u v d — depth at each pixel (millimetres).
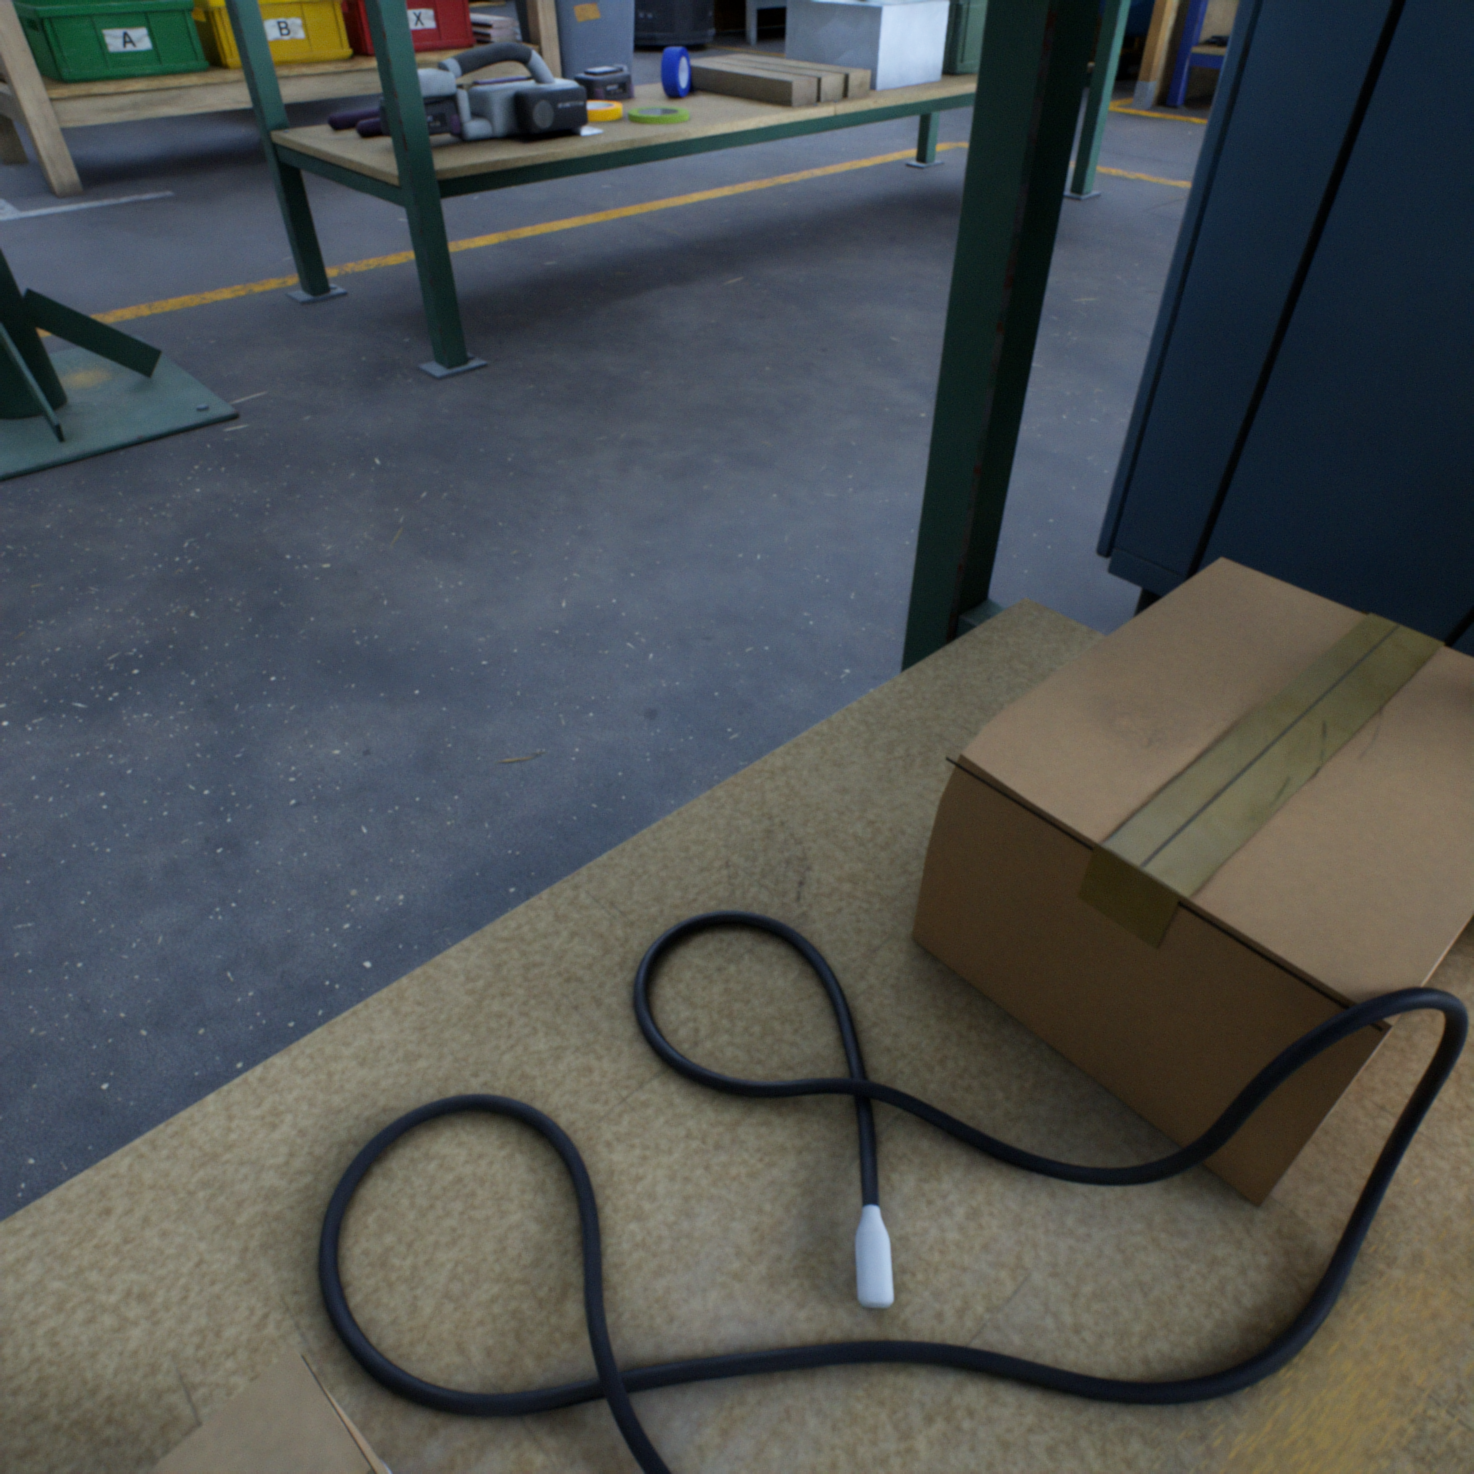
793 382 1696
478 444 1505
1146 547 982
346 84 3068
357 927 803
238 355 1794
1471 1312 403
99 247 2340
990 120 617
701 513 1338
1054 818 425
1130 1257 420
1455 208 691
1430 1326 399
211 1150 455
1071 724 470
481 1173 447
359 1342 388
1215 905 387
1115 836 413
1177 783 438
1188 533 943
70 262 2245
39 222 2517
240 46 1771
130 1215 433
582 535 1292
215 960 778
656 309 1994
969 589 819
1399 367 757
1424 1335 397
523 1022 507
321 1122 465
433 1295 408
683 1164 450
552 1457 366
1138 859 403
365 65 3070
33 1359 390
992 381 700
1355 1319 401
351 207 2639
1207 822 419
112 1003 748
